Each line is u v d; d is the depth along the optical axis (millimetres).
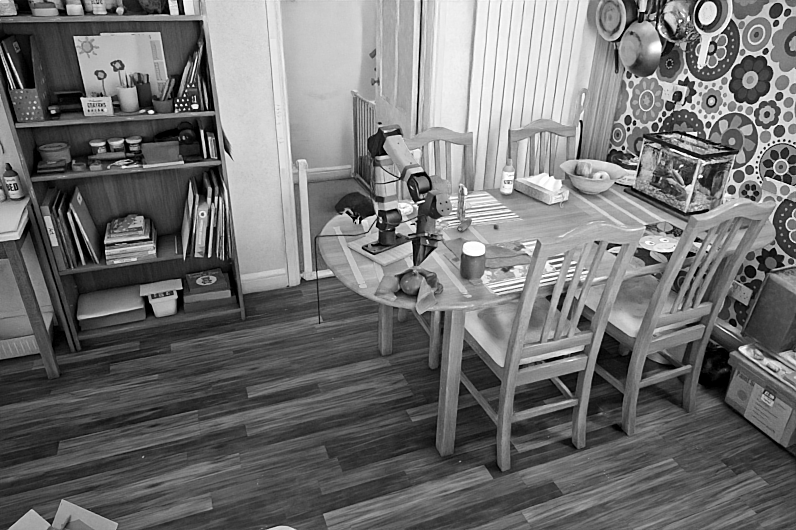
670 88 2965
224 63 2685
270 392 2508
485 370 2674
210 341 2833
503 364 2015
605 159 3500
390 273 1953
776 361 2348
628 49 2823
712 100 2753
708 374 2613
